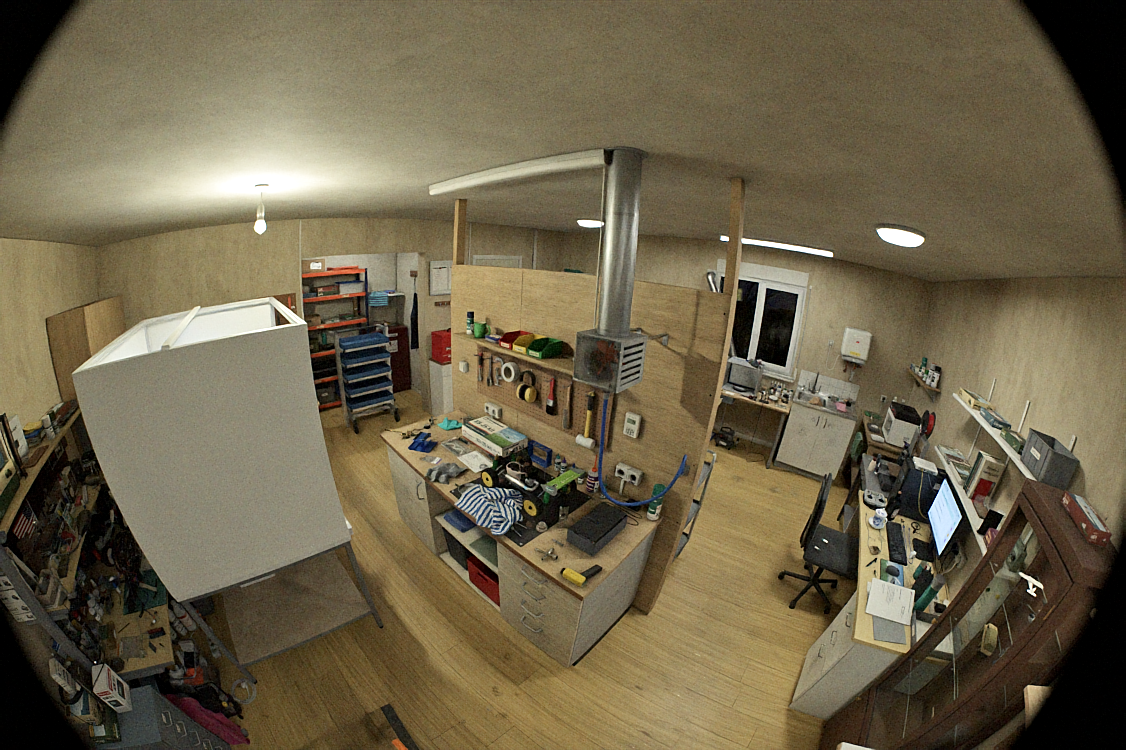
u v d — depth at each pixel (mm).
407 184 1824
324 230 3079
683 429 1612
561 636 1460
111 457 574
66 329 765
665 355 1612
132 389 644
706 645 1658
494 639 1744
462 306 2600
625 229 1201
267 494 1109
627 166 1132
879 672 765
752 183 1251
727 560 2371
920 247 1296
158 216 1234
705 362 1485
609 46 477
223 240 2307
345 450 3590
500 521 1643
